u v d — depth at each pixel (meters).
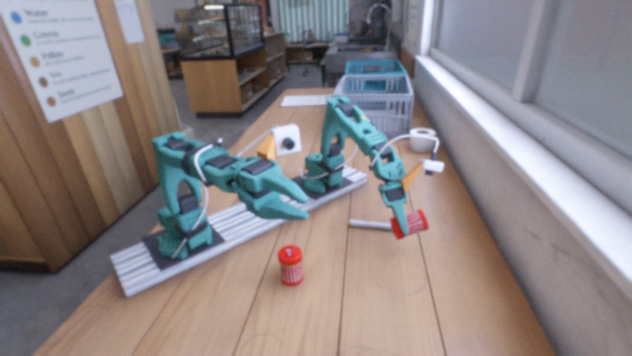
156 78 2.700
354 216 0.823
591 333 0.441
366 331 0.531
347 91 1.629
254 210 0.408
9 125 1.587
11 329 1.535
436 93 1.420
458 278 0.624
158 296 0.617
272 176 0.372
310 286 0.623
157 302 0.604
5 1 1.552
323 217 0.826
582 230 0.420
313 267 0.668
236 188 0.399
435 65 1.549
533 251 0.593
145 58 2.559
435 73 1.376
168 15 8.739
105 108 2.173
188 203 0.606
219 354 0.507
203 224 0.628
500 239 0.735
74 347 0.529
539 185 0.524
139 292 0.628
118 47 2.276
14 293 1.739
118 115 2.289
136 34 2.449
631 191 0.442
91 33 2.043
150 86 2.626
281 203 0.395
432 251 0.695
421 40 1.830
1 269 1.895
